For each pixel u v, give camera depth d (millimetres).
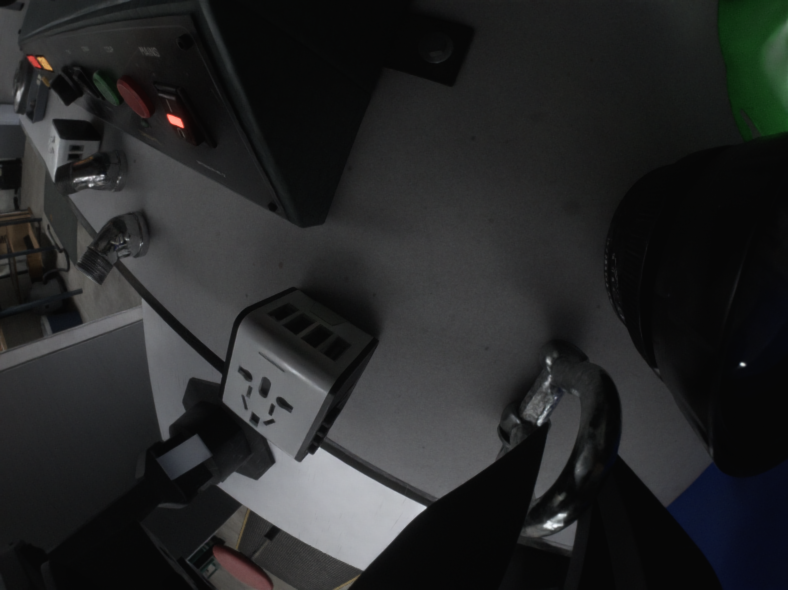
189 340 208
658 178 64
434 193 127
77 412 768
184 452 356
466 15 108
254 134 81
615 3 81
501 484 52
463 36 108
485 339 127
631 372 102
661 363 50
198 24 52
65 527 411
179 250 195
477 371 130
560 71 99
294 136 94
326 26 79
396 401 148
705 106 73
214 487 859
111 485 641
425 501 153
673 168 59
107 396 908
